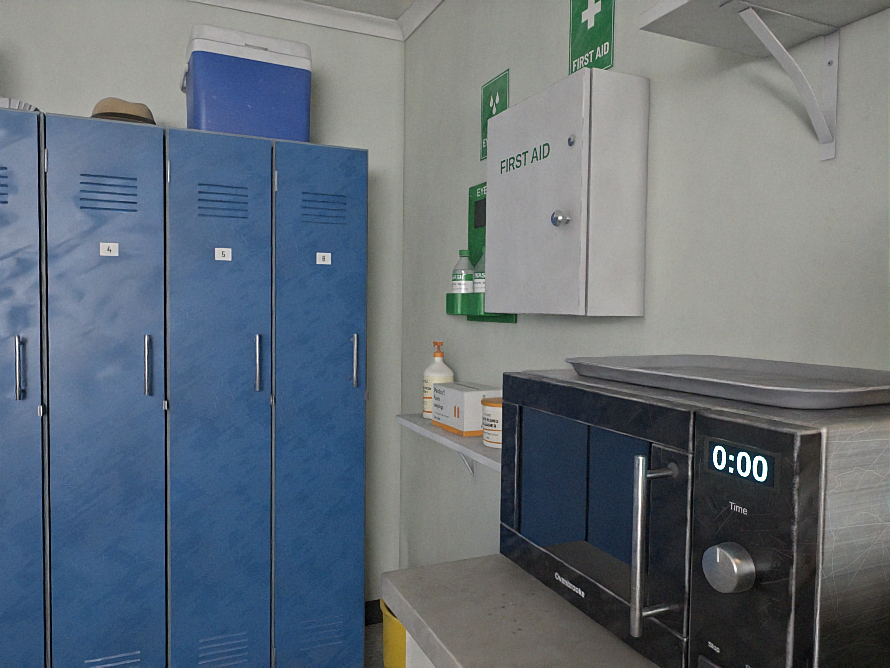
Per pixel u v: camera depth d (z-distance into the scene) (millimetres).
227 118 2005
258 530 2002
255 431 1985
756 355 1089
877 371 816
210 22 2302
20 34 2075
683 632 641
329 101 2486
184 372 1896
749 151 1100
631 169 1307
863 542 564
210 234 1908
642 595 641
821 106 976
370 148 2559
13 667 1753
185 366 1896
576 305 1279
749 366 977
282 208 1989
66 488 1786
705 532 615
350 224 2078
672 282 1265
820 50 982
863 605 568
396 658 1664
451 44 2191
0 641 1738
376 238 2585
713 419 605
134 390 1844
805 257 1007
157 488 1880
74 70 2140
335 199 2054
